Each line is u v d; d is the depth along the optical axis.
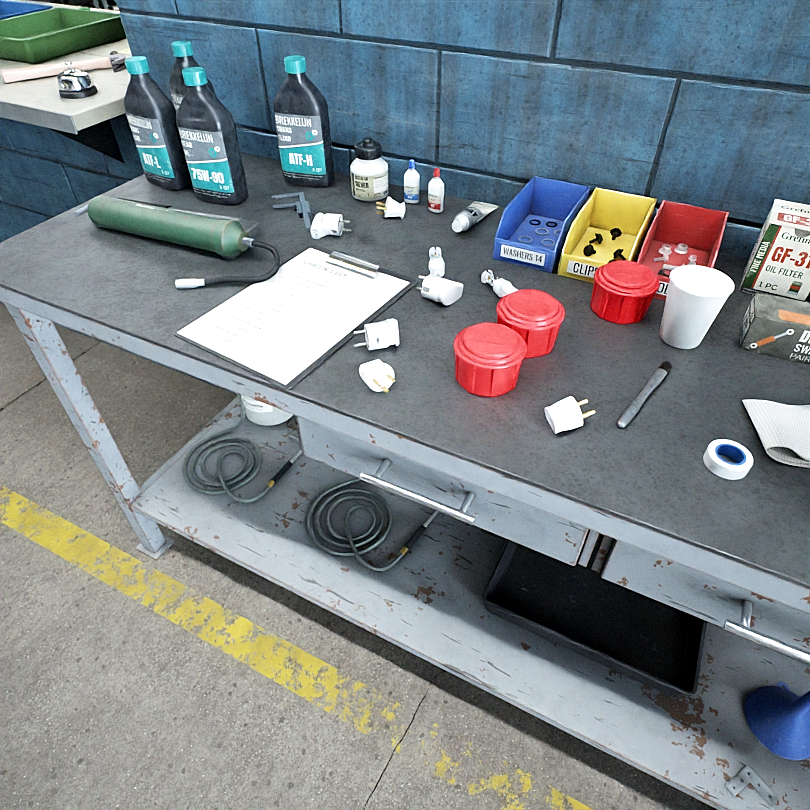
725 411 0.727
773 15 0.797
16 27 1.759
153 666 1.375
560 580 1.283
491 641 1.187
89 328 0.907
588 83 0.951
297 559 1.328
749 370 0.784
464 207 1.148
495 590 1.264
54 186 1.800
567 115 0.996
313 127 1.132
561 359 0.803
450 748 1.245
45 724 1.284
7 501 1.728
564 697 1.108
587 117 0.984
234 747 1.249
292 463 1.537
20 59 1.593
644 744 1.049
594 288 0.869
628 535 0.630
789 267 0.863
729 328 0.853
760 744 1.048
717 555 0.588
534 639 1.190
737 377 0.774
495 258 0.999
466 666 1.151
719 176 0.947
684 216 0.993
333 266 0.978
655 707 1.094
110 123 1.513
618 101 0.948
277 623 1.450
